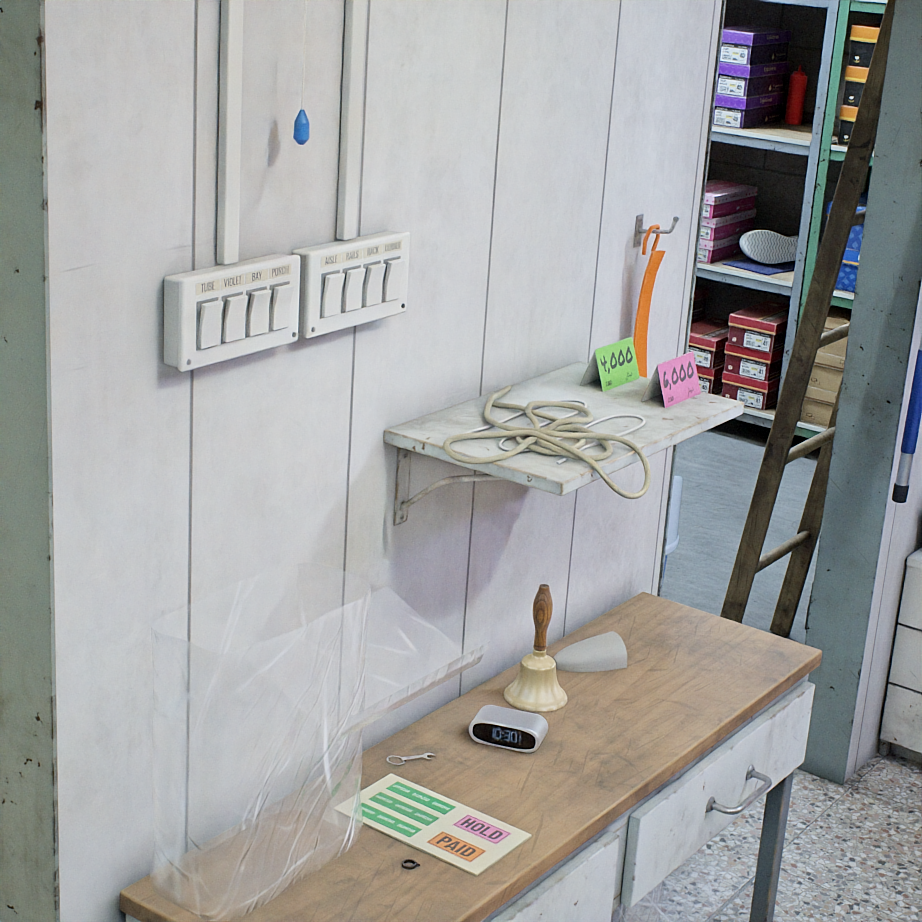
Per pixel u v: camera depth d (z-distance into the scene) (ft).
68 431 5.143
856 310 10.948
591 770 6.761
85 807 5.612
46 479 5.111
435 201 6.362
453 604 7.152
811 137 17.534
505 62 6.509
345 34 5.707
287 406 5.953
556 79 6.820
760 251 18.608
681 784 6.984
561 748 6.914
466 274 6.642
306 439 6.084
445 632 7.155
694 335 18.948
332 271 5.813
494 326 6.891
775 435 12.407
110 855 5.771
